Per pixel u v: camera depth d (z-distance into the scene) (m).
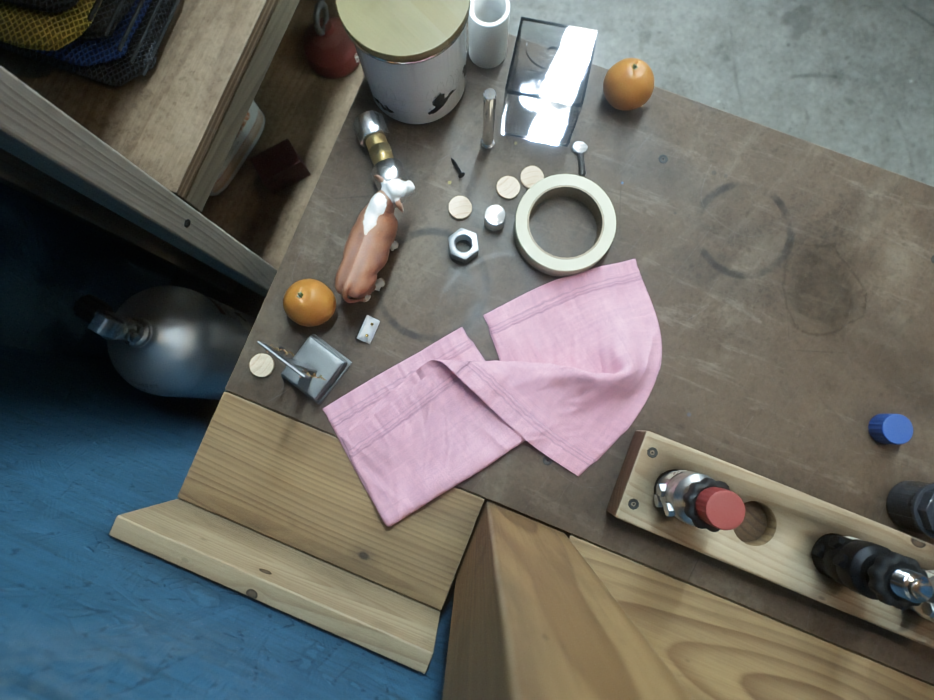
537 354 0.550
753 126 0.573
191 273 1.257
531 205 0.544
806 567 0.489
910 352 0.545
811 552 0.490
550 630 0.235
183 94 0.569
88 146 0.437
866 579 0.431
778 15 1.521
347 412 0.548
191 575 0.451
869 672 0.515
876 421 0.530
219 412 0.554
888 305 0.550
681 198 0.566
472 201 0.571
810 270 0.556
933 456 0.534
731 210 0.564
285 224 0.937
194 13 0.579
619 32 1.526
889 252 0.556
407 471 0.537
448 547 0.535
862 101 1.489
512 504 0.538
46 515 0.453
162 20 0.563
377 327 0.558
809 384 0.544
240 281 0.871
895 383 0.542
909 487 0.513
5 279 0.991
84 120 0.569
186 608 0.400
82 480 0.553
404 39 0.460
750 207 0.564
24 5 0.487
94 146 0.443
